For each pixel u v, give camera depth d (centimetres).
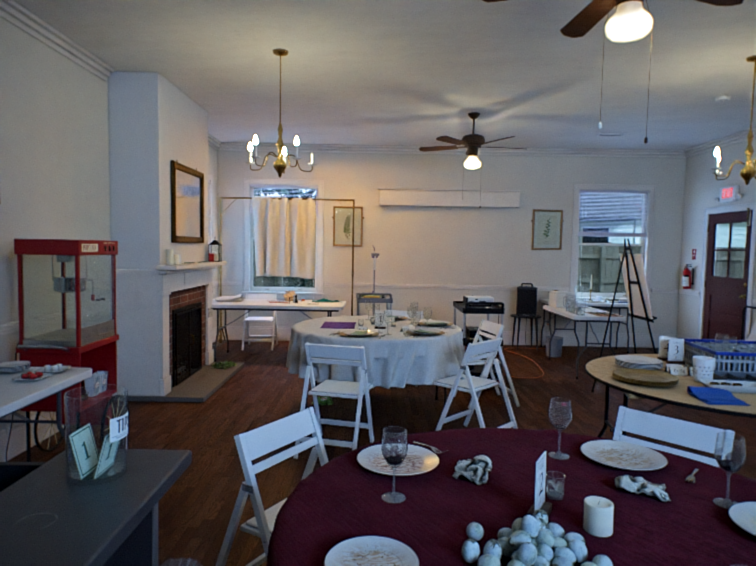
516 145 832.7
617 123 681.2
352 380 442.3
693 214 832.9
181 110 570.3
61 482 95.9
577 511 154.9
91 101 482.0
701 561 131.4
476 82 523.1
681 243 863.0
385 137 788.8
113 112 511.9
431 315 872.2
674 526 147.8
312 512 150.7
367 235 864.7
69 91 447.9
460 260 866.4
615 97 567.2
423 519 148.5
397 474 171.6
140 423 460.3
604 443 204.5
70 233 452.2
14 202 382.6
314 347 400.1
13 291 383.1
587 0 350.0
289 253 832.6
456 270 867.5
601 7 274.2
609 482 174.8
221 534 286.1
